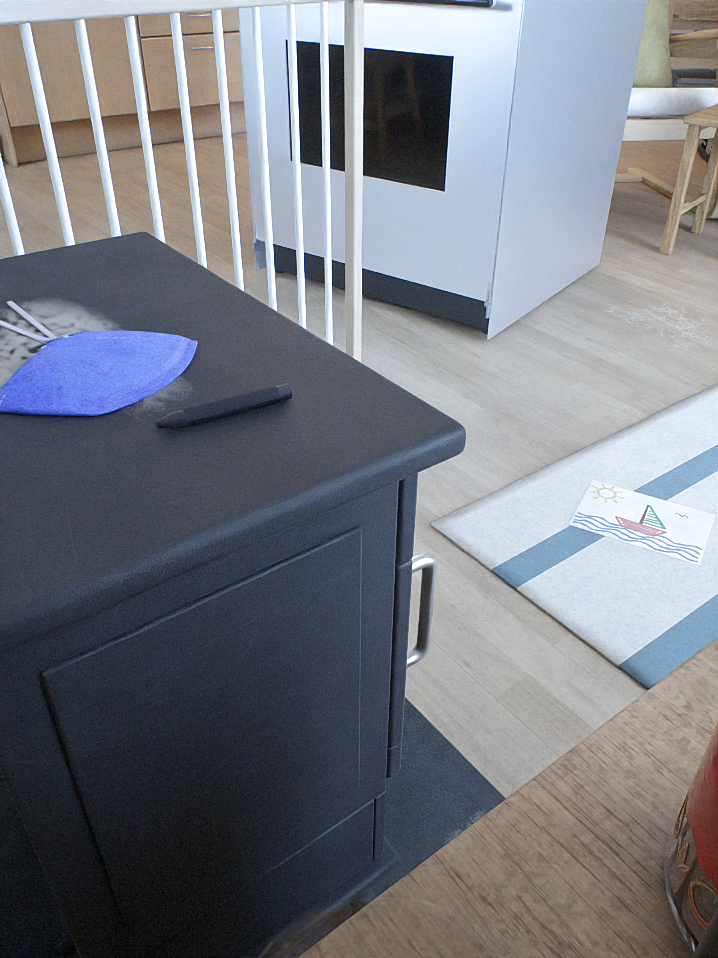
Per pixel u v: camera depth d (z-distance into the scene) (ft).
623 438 4.988
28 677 1.205
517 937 0.961
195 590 1.335
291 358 1.690
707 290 7.130
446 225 5.874
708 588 3.851
